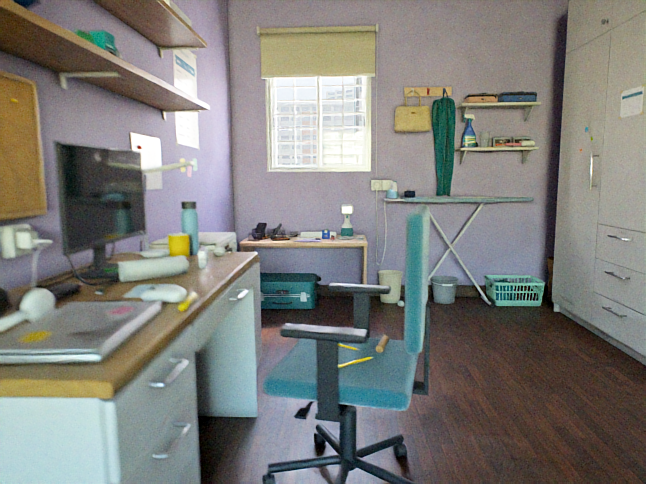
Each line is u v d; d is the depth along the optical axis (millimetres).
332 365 1303
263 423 2067
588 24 3163
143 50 2310
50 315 1022
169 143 2653
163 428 977
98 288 1387
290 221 4203
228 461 1793
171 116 2685
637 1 2635
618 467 1739
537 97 3967
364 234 4187
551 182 4052
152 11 1963
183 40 2381
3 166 1339
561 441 1911
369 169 4113
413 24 3939
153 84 1846
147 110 2356
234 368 2095
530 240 4124
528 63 3936
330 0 3946
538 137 4009
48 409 765
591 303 3128
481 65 3956
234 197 4199
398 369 1488
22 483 784
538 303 3868
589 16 3150
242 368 2093
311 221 4194
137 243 2241
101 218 1530
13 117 1380
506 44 3925
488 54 3942
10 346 835
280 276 3999
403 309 3817
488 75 3963
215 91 3606
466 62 3958
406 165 4092
